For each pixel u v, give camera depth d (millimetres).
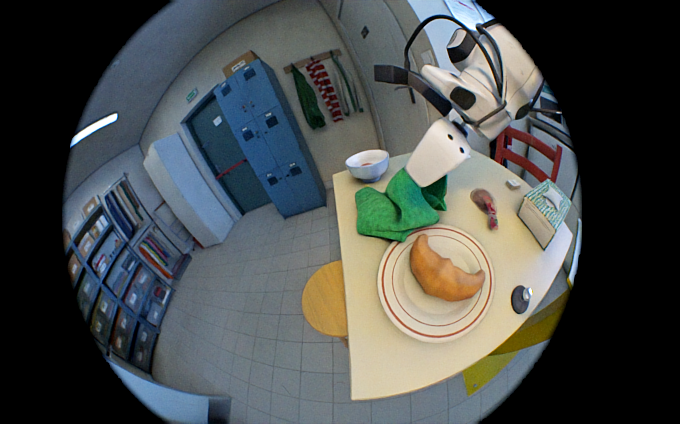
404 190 234
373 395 78
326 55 1033
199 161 1781
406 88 609
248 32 708
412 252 190
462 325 90
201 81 1025
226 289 1278
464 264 152
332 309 453
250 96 998
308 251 1338
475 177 266
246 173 2176
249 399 366
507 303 66
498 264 114
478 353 52
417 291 165
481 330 72
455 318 104
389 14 208
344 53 1015
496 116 56
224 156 1970
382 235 249
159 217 1839
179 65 647
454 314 110
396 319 141
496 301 82
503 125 57
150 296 1171
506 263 103
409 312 143
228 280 1380
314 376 511
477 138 432
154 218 1752
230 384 452
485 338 60
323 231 1476
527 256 73
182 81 910
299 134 1478
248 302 1079
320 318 439
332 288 520
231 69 818
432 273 142
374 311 174
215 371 532
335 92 1341
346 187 466
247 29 669
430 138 113
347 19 509
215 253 1950
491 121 65
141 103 587
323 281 557
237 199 2479
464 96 68
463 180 281
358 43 713
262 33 762
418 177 147
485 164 278
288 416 276
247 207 2589
